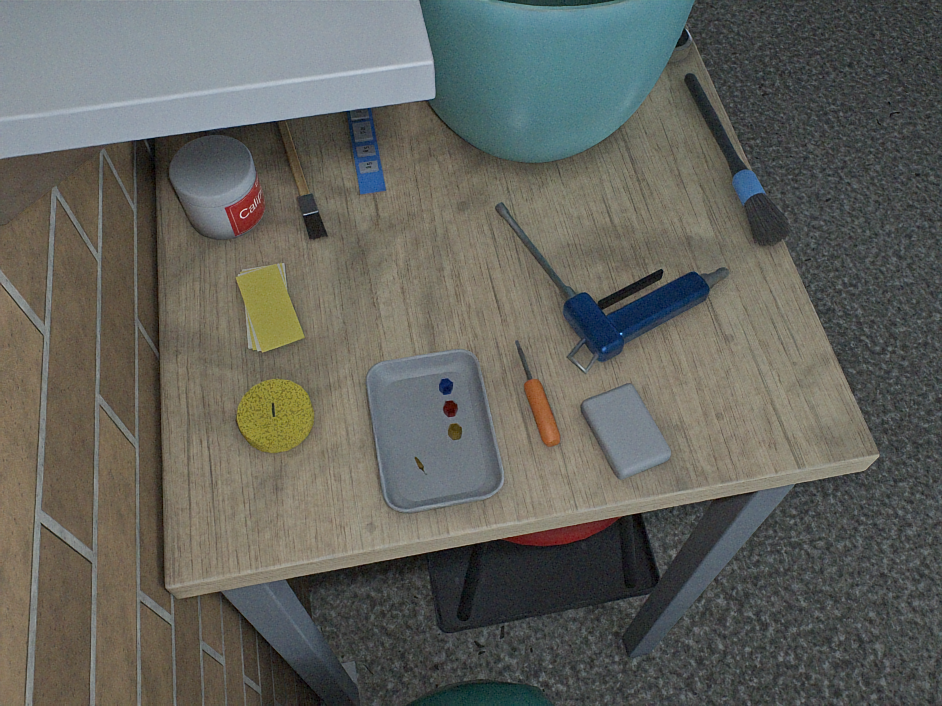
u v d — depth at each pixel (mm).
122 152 813
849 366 1826
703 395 782
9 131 297
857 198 2042
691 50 994
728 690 1516
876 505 1679
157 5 320
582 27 693
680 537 1648
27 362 520
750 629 1566
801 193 2049
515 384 787
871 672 1531
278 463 750
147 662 645
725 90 2209
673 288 810
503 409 775
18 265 531
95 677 543
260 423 748
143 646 642
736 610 1582
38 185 453
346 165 911
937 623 1572
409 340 809
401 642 1554
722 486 744
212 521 725
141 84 300
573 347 806
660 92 962
